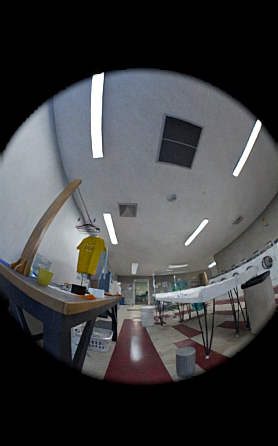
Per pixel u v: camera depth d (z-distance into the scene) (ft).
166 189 5.150
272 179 2.836
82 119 1.964
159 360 1.350
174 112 2.021
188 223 7.553
